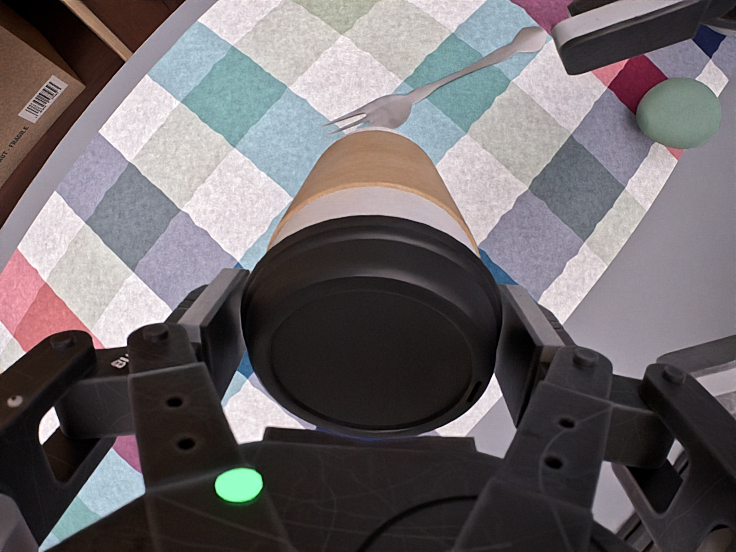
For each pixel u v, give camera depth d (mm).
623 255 345
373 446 65
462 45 335
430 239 98
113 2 341
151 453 50
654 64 339
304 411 121
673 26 85
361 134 159
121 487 335
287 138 334
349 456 61
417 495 55
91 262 333
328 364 111
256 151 333
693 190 345
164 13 409
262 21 331
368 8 333
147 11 387
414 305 98
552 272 340
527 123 338
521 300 115
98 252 333
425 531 50
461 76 333
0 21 389
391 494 55
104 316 334
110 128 330
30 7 556
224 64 330
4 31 386
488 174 338
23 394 64
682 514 65
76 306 333
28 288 332
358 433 125
